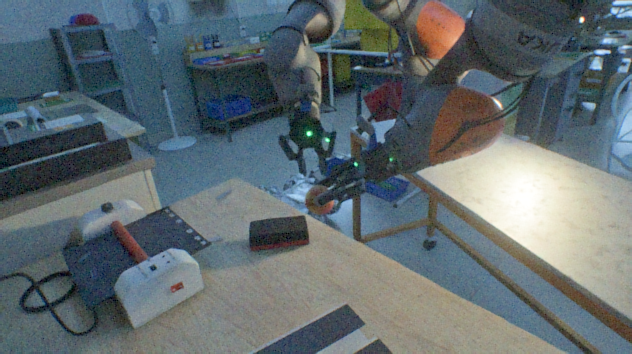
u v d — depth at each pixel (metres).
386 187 2.521
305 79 0.820
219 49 3.823
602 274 0.647
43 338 0.640
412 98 0.691
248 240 0.864
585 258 0.687
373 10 1.089
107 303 0.708
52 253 0.902
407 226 1.778
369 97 2.118
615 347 1.324
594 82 3.549
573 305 1.513
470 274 1.727
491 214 0.845
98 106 2.290
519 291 1.347
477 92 0.614
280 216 0.949
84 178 0.904
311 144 0.790
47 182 0.876
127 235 0.794
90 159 0.928
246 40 4.085
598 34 3.542
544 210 0.842
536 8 0.457
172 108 3.849
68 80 3.134
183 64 3.752
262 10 4.261
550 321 1.234
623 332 0.574
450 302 0.646
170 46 3.654
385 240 2.016
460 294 1.619
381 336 0.593
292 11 0.871
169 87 3.764
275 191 2.095
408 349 0.567
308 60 0.835
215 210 1.003
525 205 0.868
